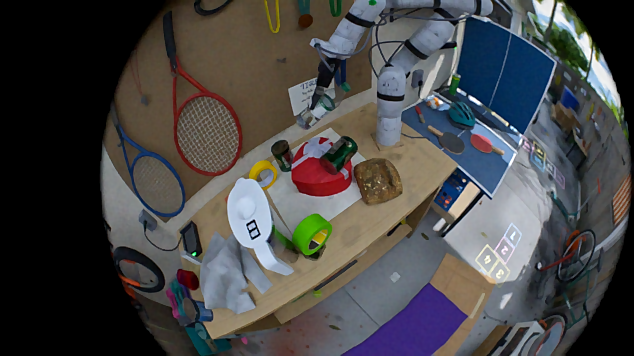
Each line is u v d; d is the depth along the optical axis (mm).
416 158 777
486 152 980
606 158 747
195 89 351
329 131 869
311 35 521
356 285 1277
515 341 523
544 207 1555
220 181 660
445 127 1106
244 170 733
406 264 1365
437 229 1522
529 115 950
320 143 701
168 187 423
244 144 638
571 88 3023
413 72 1049
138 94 139
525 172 1861
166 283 525
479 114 1219
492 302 1084
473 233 1478
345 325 1086
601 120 918
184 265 457
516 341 513
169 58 181
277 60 505
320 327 1064
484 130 1113
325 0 431
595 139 1233
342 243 584
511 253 1319
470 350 842
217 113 473
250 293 461
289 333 1002
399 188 638
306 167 639
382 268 1353
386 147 796
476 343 873
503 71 940
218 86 416
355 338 1021
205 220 598
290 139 821
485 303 1089
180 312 414
